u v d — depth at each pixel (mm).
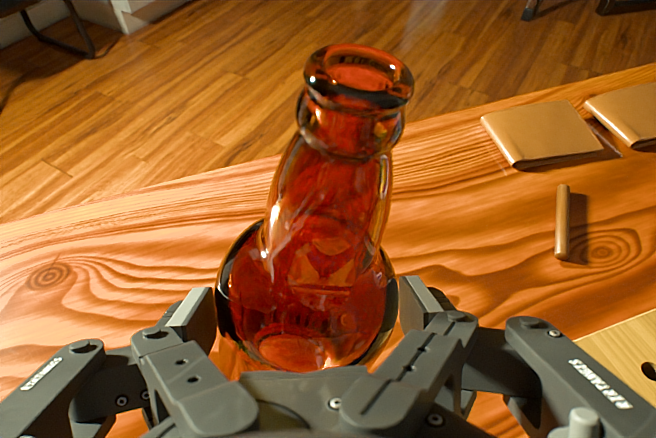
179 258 437
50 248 448
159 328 126
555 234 440
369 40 2191
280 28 2288
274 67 2046
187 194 493
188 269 428
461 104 1836
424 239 447
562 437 87
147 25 2342
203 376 94
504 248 438
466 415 117
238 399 81
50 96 1933
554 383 97
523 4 2420
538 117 537
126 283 419
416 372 91
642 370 337
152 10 2341
